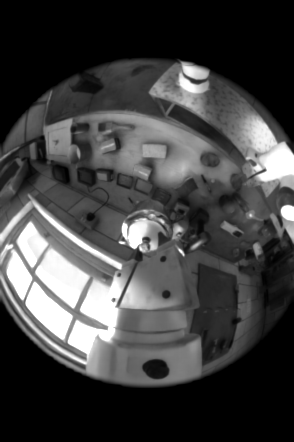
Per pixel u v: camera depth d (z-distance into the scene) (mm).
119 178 523
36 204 408
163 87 152
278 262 466
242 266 687
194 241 416
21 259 239
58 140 337
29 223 420
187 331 279
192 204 505
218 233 573
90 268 477
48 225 484
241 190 335
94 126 312
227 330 234
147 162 423
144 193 539
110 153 427
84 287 395
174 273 63
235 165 276
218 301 422
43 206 426
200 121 591
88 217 497
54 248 439
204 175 378
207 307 387
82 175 532
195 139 281
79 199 638
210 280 531
